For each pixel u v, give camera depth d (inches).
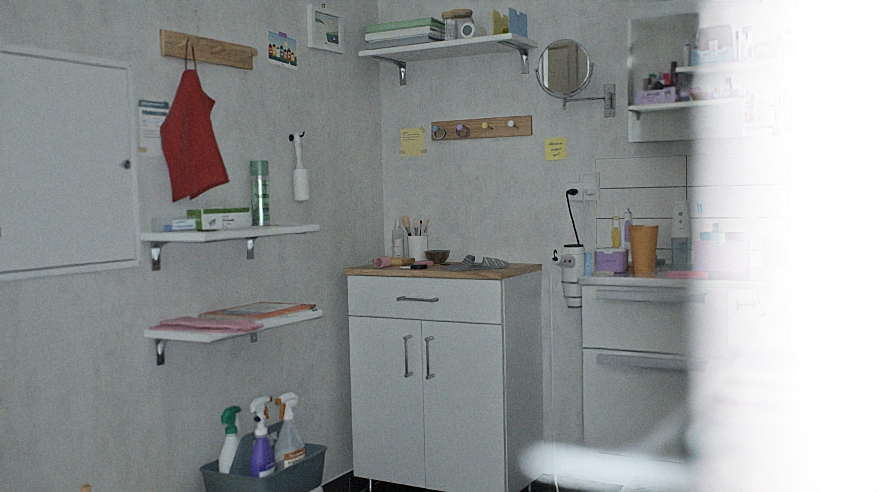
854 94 3.95
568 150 116.47
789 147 4.58
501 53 120.25
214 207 100.10
